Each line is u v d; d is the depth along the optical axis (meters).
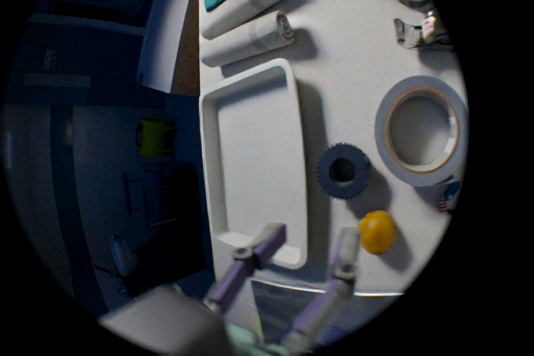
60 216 1.771
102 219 2.143
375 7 0.210
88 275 1.600
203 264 2.065
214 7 0.458
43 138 1.755
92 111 2.226
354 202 0.241
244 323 0.383
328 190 0.240
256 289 0.348
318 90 0.285
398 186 0.198
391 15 0.195
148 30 0.938
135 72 2.421
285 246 0.314
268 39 0.297
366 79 0.232
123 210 2.360
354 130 0.247
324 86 0.278
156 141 2.260
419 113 0.181
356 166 0.215
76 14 5.290
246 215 0.382
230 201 0.415
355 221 0.237
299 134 0.271
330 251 0.259
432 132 0.169
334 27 0.260
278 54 0.335
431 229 0.157
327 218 0.269
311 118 0.295
